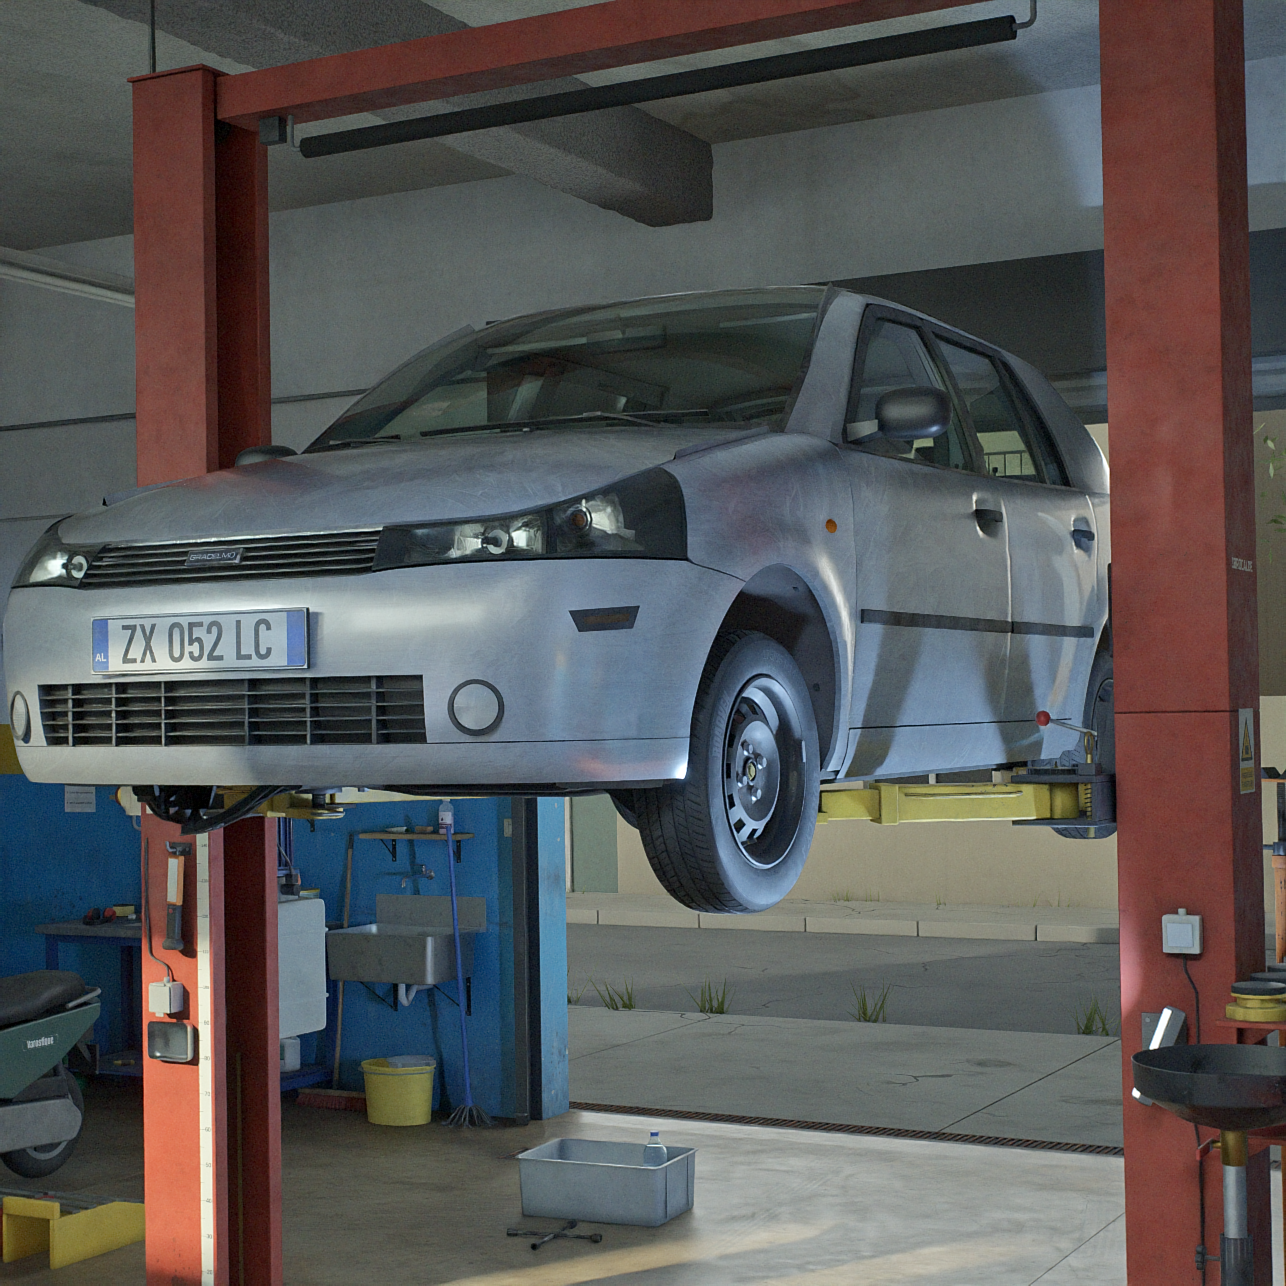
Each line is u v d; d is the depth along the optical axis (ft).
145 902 20.341
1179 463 15.775
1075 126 28.951
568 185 29.373
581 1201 26.254
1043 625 19.367
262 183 20.934
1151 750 15.849
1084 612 20.510
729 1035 40.873
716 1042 40.051
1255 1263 15.846
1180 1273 15.704
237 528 13.734
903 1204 26.851
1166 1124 15.765
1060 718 20.122
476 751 12.903
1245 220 16.426
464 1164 29.653
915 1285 23.114
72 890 37.262
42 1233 25.221
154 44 20.914
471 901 33.353
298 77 19.906
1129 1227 15.886
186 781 13.735
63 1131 28.769
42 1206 24.476
